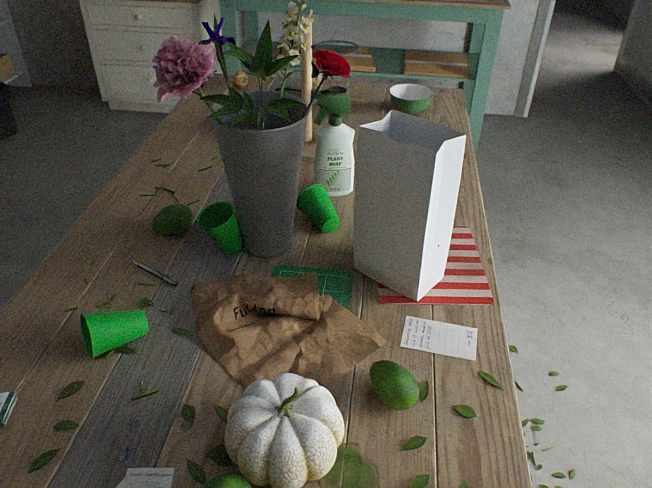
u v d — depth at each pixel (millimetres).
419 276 1106
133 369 1000
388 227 1096
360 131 1035
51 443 878
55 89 4329
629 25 4639
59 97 4206
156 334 1069
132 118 3932
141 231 1334
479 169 3441
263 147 1061
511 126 3943
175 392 962
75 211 2993
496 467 860
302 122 1086
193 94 2002
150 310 1121
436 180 1003
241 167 1100
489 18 3157
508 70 3898
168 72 984
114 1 3512
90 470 843
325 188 1382
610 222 3006
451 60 3649
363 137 1038
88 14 3587
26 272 2586
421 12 3185
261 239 1225
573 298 2514
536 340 2305
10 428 898
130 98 3908
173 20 3540
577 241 2862
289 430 782
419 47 3879
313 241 1315
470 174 1581
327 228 1327
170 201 1440
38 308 1119
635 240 2878
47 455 858
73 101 4151
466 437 902
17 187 3176
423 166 983
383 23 3813
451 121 1861
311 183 1525
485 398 964
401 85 1934
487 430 913
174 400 948
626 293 2548
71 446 875
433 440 896
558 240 2866
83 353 1027
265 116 940
